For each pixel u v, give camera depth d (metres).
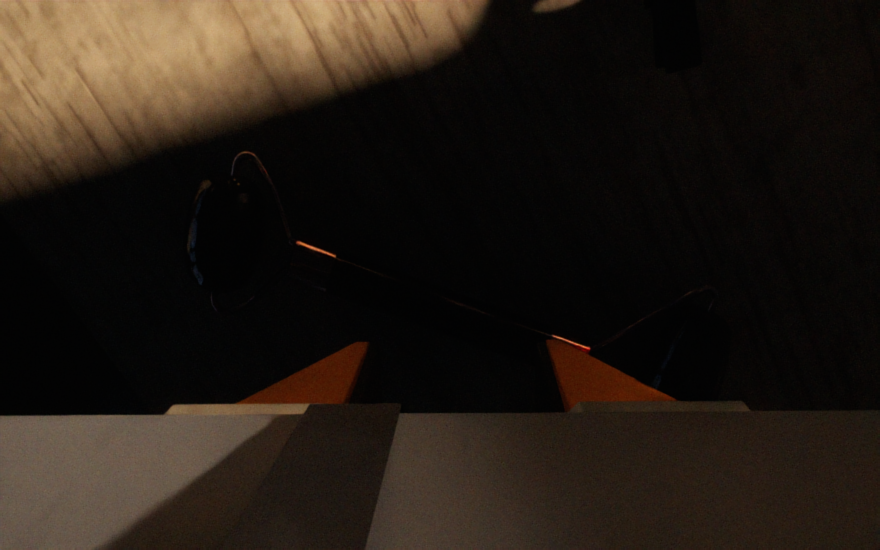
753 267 0.168
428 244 0.172
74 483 0.063
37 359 1.323
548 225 0.168
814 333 0.173
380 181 0.167
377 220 0.170
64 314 1.283
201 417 0.075
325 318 0.181
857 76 0.151
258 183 0.169
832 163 0.158
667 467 0.063
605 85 0.155
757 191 0.161
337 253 0.162
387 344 0.183
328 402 0.102
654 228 0.166
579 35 0.151
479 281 0.174
